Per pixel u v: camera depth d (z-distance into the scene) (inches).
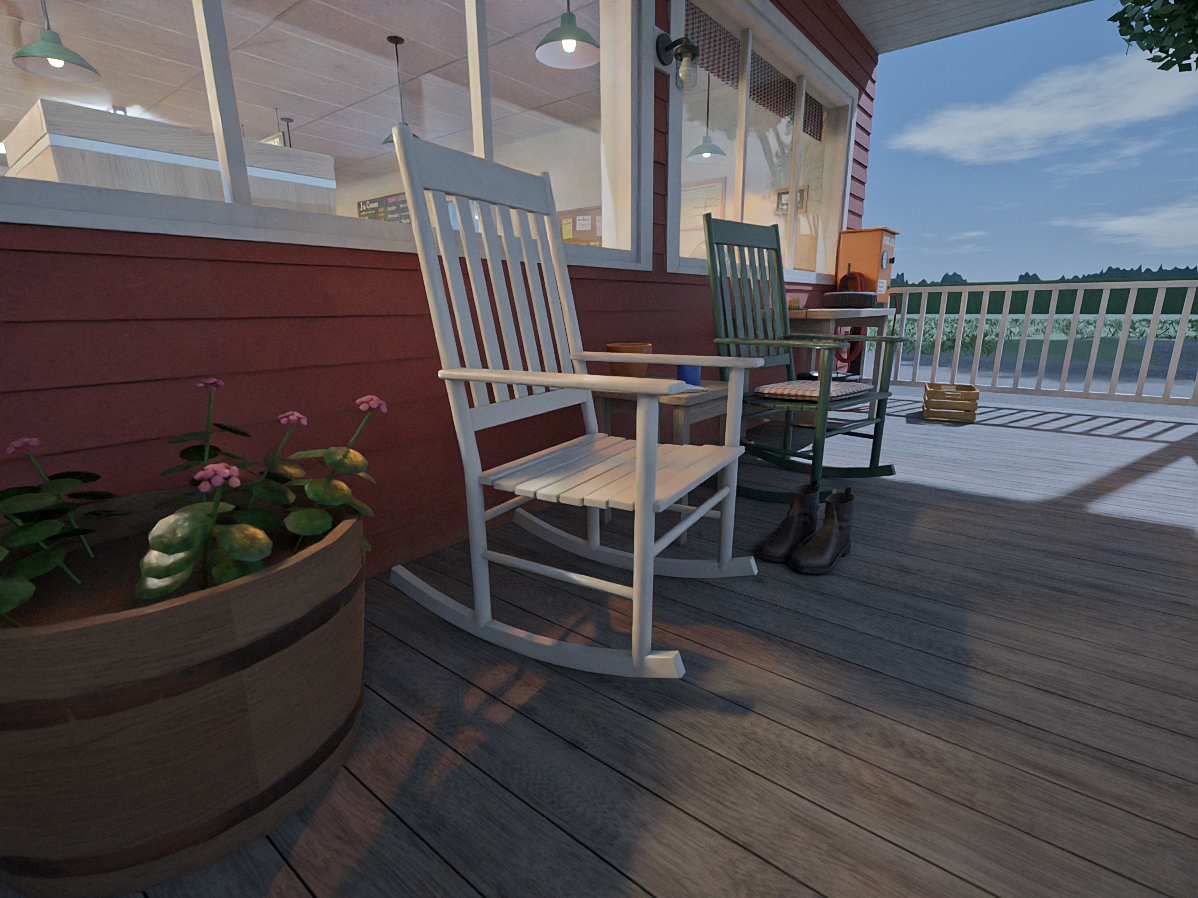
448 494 73.72
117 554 40.14
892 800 35.87
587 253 88.02
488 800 36.13
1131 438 130.90
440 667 49.57
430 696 45.87
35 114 47.72
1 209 39.51
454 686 47.06
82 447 44.89
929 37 168.53
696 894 30.24
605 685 47.02
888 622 55.98
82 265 43.57
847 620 56.39
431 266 46.77
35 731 26.07
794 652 51.27
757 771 38.20
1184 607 58.25
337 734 37.65
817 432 81.18
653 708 44.28
